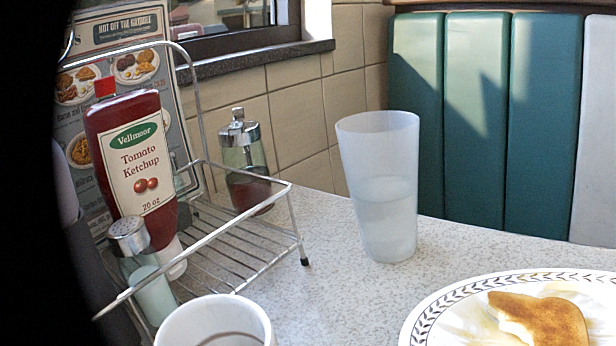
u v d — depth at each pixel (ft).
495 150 2.905
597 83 2.549
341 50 2.705
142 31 1.078
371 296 1.107
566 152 2.729
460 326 0.943
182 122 1.312
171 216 0.864
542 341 0.848
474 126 2.918
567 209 2.835
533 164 2.831
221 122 1.776
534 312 0.951
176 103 1.281
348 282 1.162
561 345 0.837
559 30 2.552
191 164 1.269
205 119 1.667
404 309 1.062
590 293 1.060
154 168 0.792
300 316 0.978
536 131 2.768
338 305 1.050
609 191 2.685
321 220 1.533
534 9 2.730
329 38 2.556
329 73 2.617
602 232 2.769
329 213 1.595
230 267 1.143
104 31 0.884
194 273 1.063
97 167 0.620
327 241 1.385
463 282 1.084
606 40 2.463
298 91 2.347
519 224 2.979
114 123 0.646
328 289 1.116
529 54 2.659
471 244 1.414
